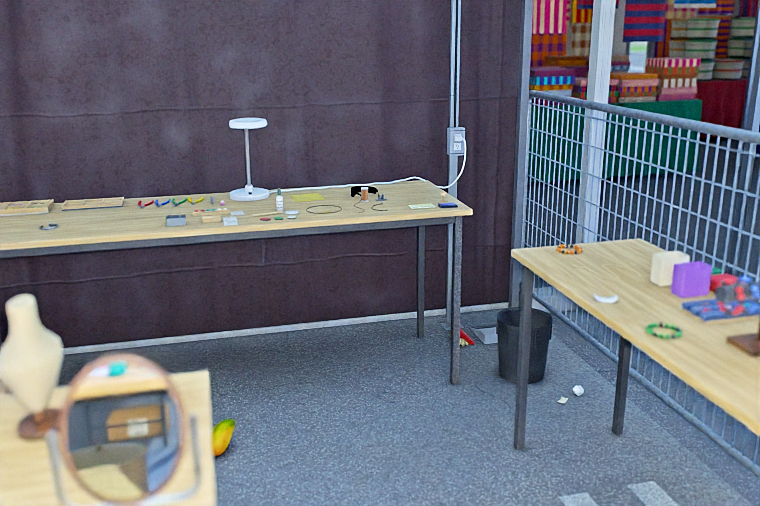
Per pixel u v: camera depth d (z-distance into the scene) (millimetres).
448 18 3477
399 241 3749
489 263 3906
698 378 1581
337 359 3407
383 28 3423
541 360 3135
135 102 3261
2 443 1368
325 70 3414
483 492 2431
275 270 3636
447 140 3486
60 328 3470
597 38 3696
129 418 1057
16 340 1328
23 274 3361
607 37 3694
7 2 3030
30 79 3132
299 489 2459
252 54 3313
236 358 3431
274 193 3227
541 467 2563
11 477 1265
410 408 2966
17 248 2546
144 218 2837
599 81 3753
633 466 2561
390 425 2843
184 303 3578
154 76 3250
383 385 3157
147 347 3561
